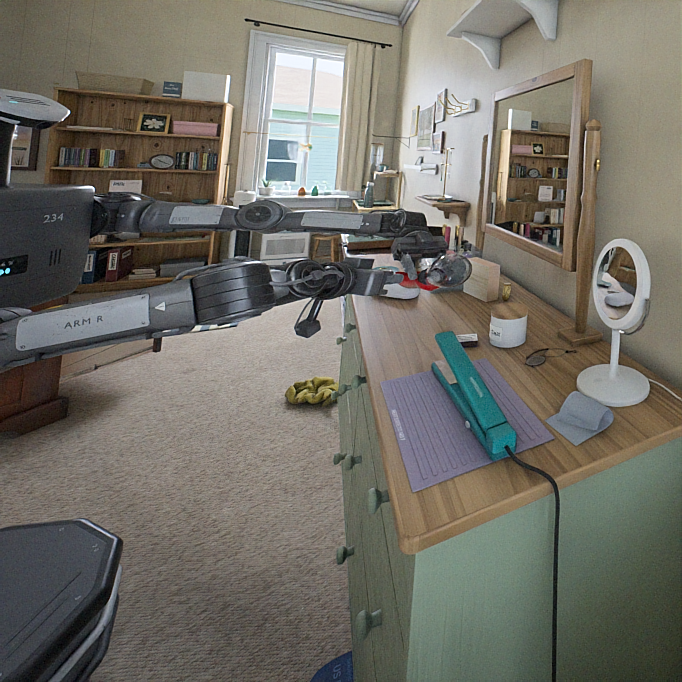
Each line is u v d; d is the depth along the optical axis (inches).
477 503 18.25
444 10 105.37
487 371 29.76
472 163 75.82
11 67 112.72
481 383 24.94
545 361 31.91
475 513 17.76
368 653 24.79
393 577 20.56
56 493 47.01
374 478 27.57
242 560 40.16
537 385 28.36
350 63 150.24
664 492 24.62
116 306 17.77
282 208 38.43
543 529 20.25
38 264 28.10
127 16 124.65
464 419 24.11
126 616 34.85
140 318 17.64
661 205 33.08
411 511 17.69
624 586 22.98
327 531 43.70
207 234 133.25
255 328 94.34
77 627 27.64
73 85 118.76
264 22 138.86
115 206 34.72
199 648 32.81
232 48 137.76
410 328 37.17
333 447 56.53
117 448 54.55
